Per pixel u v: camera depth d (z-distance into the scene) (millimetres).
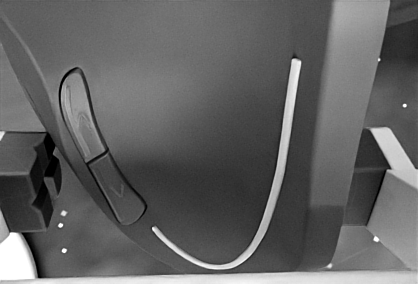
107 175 97
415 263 93
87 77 90
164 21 91
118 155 96
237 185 92
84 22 93
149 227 106
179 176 97
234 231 101
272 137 78
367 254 225
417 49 250
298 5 63
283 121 73
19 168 90
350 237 226
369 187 95
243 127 83
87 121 91
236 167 90
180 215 103
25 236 220
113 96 91
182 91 88
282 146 76
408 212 90
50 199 102
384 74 246
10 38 92
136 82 90
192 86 87
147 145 94
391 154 96
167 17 91
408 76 246
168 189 100
